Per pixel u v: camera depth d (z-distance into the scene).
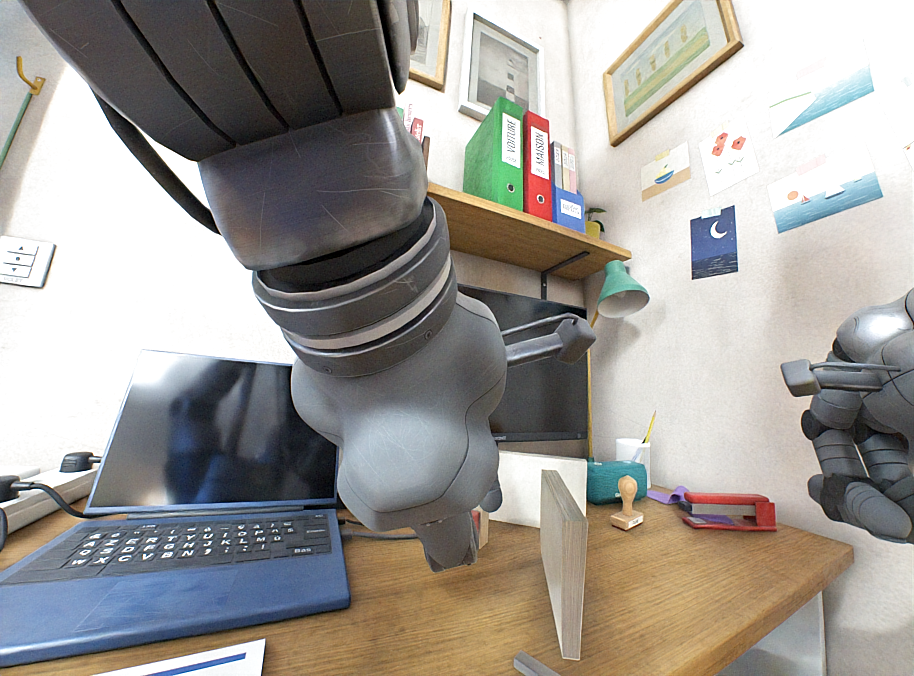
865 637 0.389
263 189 0.084
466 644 0.244
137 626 0.206
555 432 0.737
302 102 0.072
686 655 0.233
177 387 0.434
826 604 0.432
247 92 0.065
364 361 0.114
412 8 0.072
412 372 0.130
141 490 0.369
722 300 0.652
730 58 0.669
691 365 0.701
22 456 0.468
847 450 0.233
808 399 0.495
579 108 1.194
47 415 0.491
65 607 0.210
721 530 0.468
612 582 0.336
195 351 0.604
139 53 0.052
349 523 0.451
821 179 0.505
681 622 0.271
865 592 0.397
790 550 0.398
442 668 0.219
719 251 0.667
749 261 0.608
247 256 0.090
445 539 0.185
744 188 0.627
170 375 0.435
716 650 0.242
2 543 0.258
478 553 0.395
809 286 0.511
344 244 0.091
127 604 0.224
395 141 0.088
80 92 0.572
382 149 0.087
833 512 0.266
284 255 0.090
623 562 0.379
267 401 0.485
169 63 0.055
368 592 0.301
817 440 0.253
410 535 0.423
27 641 0.179
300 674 0.203
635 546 0.421
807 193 0.523
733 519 0.493
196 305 0.616
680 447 0.698
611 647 0.243
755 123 0.614
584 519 0.255
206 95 0.062
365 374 0.119
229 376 0.473
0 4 0.529
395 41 0.070
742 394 0.593
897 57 0.421
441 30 0.979
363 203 0.089
